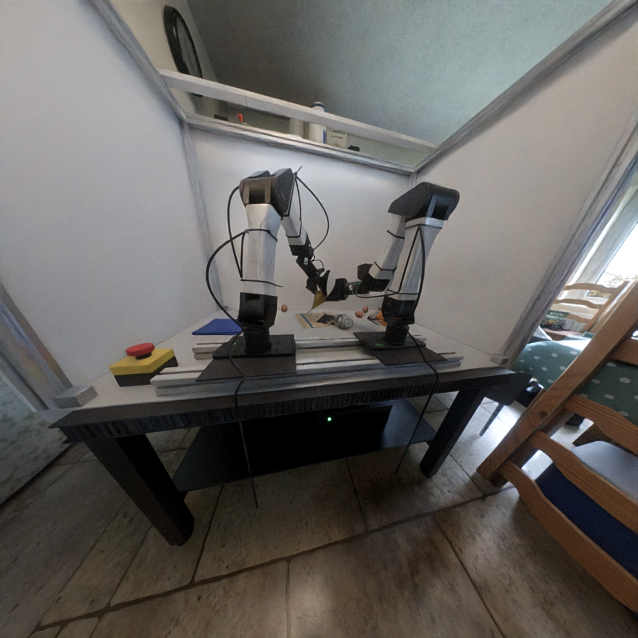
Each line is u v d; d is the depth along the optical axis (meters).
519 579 0.466
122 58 0.371
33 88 0.239
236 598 0.422
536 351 0.527
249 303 0.327
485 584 0.457
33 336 0.222
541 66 0.376
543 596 0.441
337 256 0.887
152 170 0.453
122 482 0.344
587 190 0.333
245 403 0.280
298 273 0.881
